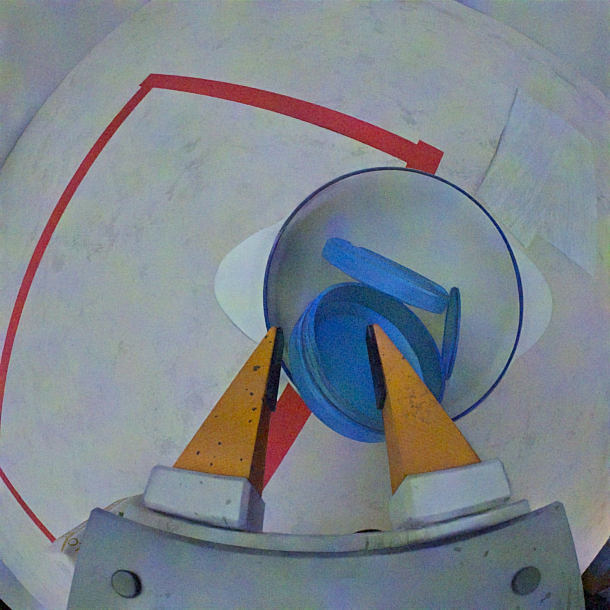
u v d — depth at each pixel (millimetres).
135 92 235
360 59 219
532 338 117
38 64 204
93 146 226
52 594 141
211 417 72
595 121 199
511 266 123
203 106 220
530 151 192
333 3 243
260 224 197
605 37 120
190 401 182
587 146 193
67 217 214
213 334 188
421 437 63
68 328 197
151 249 201
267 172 203
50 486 175
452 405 123
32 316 202
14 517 167
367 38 226
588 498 141
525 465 158
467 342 154
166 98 227
